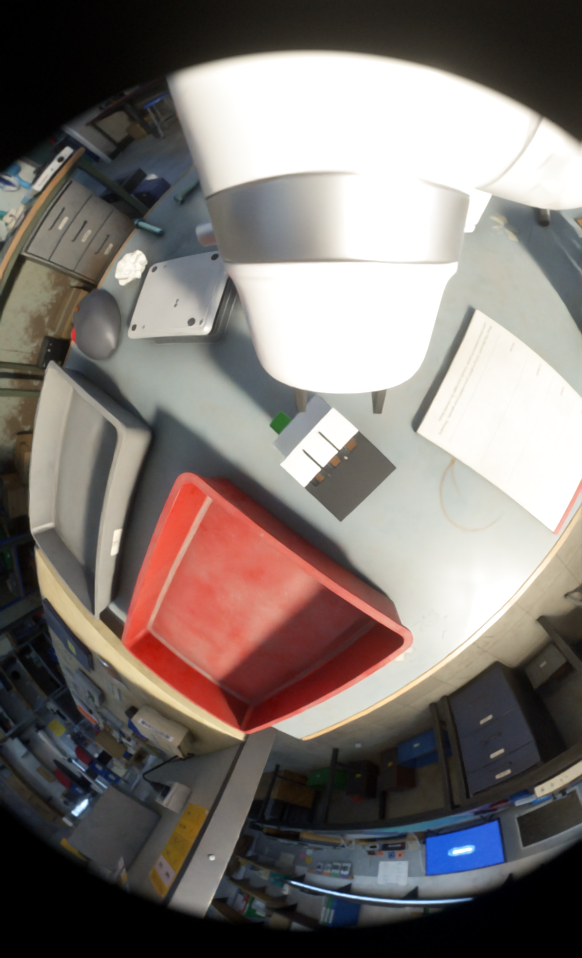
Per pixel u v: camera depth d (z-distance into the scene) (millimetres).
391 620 185
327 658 273
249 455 243
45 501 317
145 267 219
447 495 214
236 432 241
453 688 1105
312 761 1582
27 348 865
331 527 241
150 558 223
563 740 479
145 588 249
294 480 239
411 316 62
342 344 70
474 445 195
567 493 179
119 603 349
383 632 225
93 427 279
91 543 329
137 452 241
